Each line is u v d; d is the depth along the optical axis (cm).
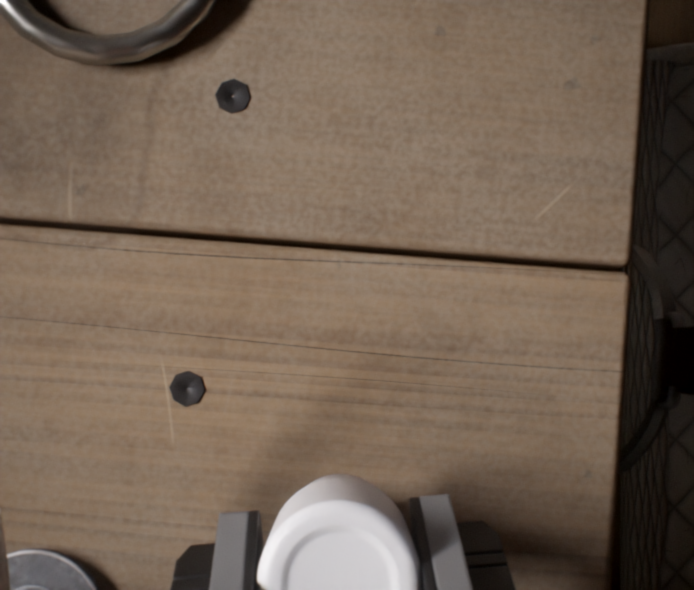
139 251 27.9
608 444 27.8
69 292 27.9
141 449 27.7
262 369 27.8
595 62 28.0
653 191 86.9
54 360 27.8
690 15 91.5
